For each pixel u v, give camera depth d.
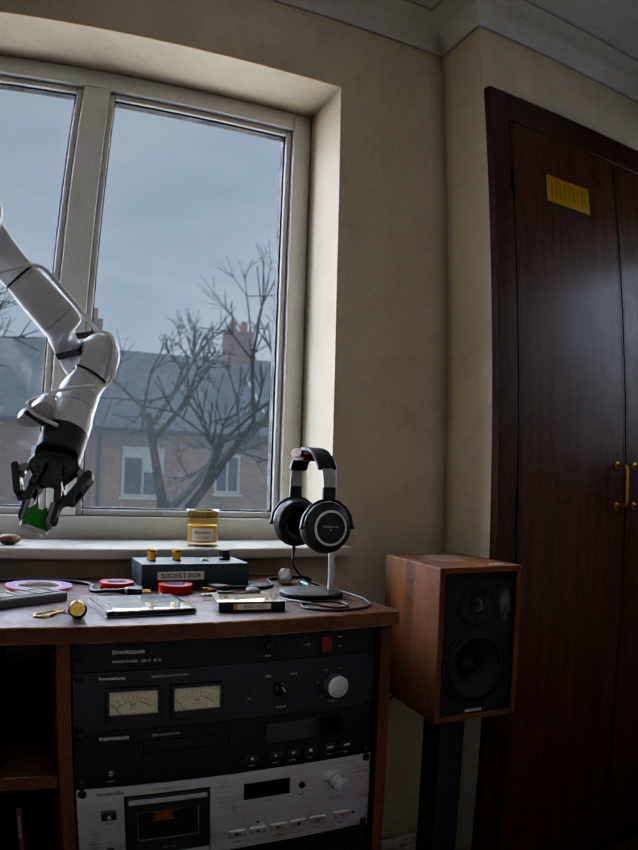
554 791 1.600
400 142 1.726
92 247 1.558
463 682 1.297
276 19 1.582
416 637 1.339
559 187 1.692
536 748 1.574
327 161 1.706
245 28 1.543
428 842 1.345
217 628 0.955
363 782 1.071
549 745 1.594
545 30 1.710
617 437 1.736
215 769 0.963
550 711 1.597
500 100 1.620
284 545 1.545
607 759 1.691
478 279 1.643
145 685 0.926
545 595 1.597
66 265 1.514
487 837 1.500
